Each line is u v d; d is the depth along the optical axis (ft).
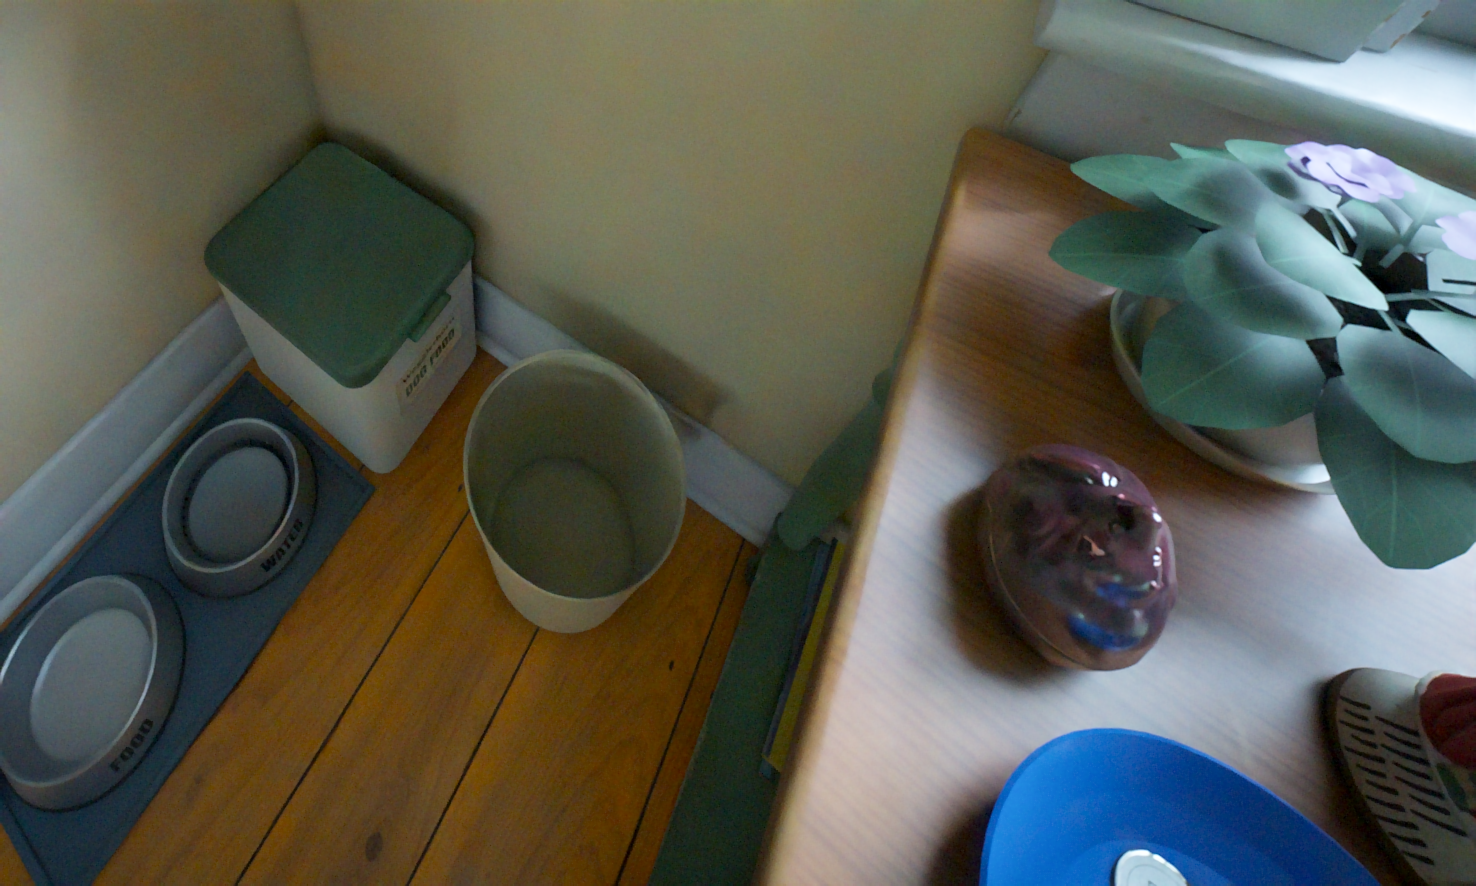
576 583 2.969
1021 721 0.797
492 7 2.345
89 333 2.880
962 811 0.748
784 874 0.720
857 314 2.090
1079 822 0.720
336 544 3.105
